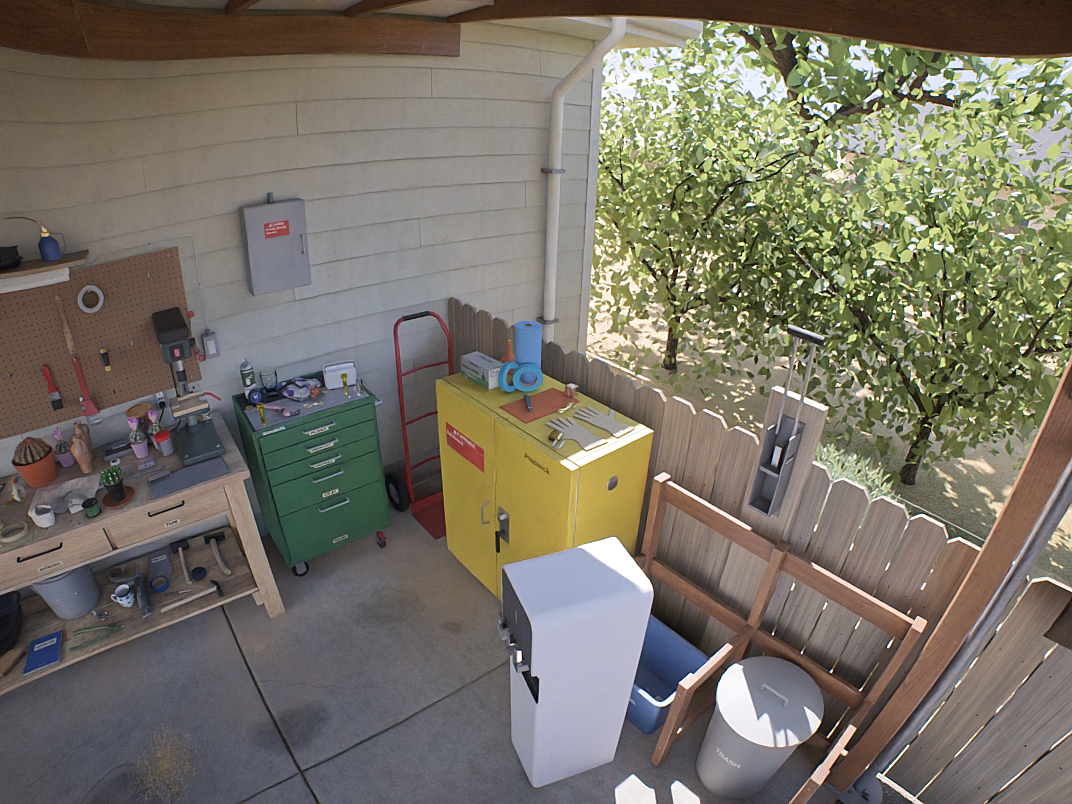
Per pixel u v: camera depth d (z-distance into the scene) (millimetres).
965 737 1480
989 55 1019
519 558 2363
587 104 3408
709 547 2249
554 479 1997
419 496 3513
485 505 2419
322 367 2930
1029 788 1363
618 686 1679
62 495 1830
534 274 3680
